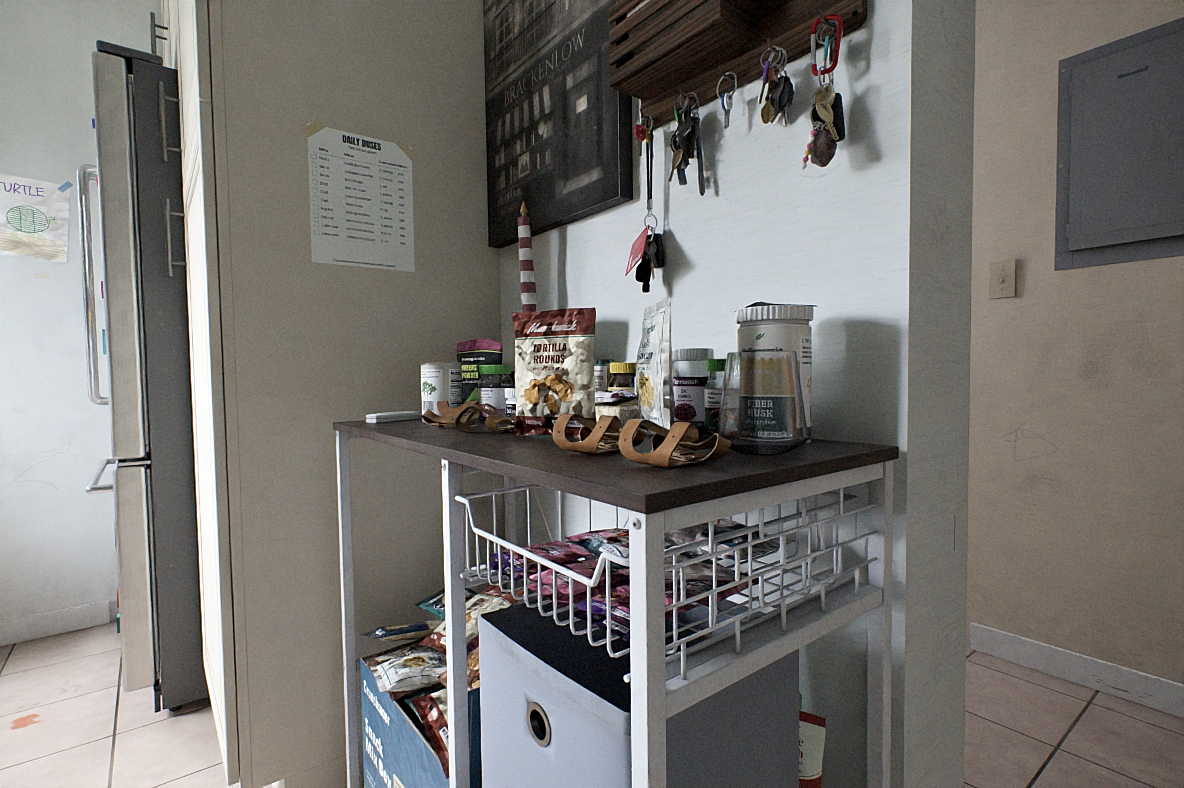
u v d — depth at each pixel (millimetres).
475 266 1391
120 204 1467
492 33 1350
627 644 844
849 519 737
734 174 860
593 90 1061
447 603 721
